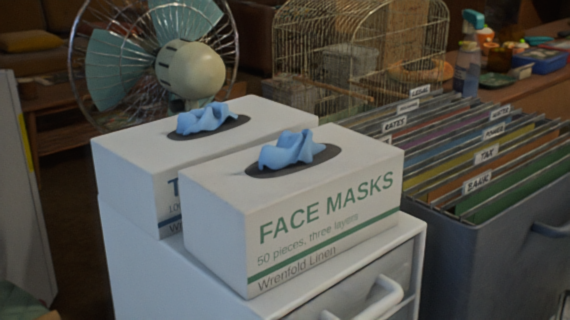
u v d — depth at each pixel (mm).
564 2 4739
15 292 1416
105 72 1125
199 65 1062
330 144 566
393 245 555
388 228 575
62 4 4282
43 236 1967
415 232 578
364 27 3756
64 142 2995
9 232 1717
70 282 2167
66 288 2134
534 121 879
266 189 477
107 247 676
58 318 1199
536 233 706
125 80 1166
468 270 619
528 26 4477
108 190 616
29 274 1852
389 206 564
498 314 709
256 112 689
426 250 651
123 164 569
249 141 606
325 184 491
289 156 511
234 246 465
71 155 3277
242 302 473
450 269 631
